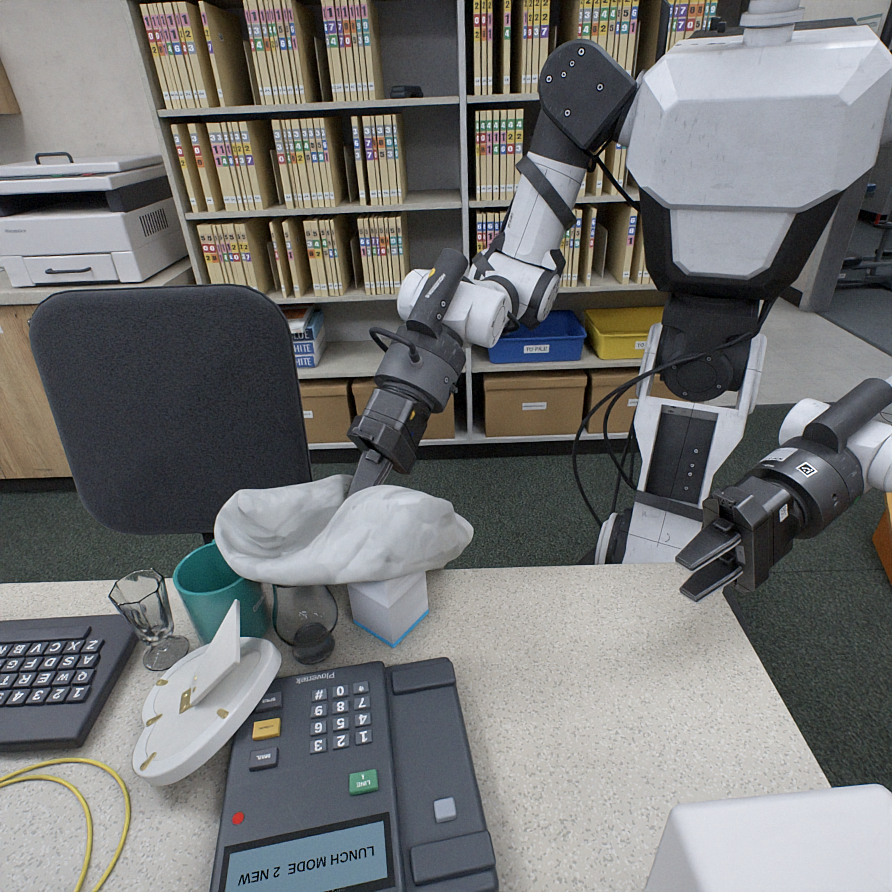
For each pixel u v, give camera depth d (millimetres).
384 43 1798
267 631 626
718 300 818
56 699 536
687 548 538
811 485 543
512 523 1931
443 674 529
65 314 873
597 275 1994
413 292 647
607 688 550
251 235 1843
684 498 920
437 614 637
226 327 877
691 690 544
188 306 869
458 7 1492
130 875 430
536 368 2038
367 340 2314
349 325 2284
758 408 2555
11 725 520
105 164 1645
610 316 2247
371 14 1585
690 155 676
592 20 1520
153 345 884
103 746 519
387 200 1744
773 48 616
